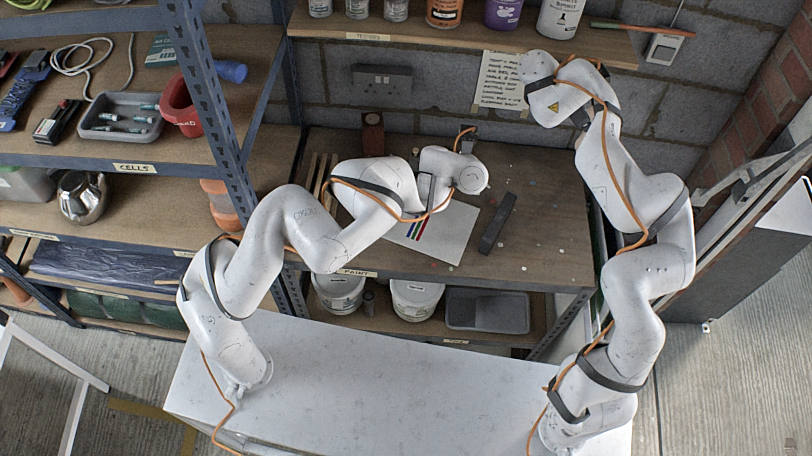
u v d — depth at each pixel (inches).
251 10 45.06
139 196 52.03
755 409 74.43
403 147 56.51
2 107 39.13
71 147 37.44
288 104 55.22
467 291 64.32
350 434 44.06
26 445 67.40
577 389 31.35
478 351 74.88
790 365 78.57
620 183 28.94
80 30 25.99
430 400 45.98
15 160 37.86
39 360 75.54
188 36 26.31
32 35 26.18
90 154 37.06
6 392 71.75
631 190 28.44
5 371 73.73
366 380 46.83
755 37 40.59
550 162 56.09
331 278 59.49
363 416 44.99
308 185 50.45
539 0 41.68
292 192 34.29
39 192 50.20
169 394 45.07
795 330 82.39
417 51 48.01
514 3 37.58
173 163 36.76
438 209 43.03
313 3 39.02
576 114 40.08
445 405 45.75
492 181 54.36
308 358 47.77
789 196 59.73
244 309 35.23
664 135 53.71
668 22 41.36
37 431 68.91
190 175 37.85
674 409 75.11
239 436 66.85
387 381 46.85
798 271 89.54
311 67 50.78
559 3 36.79
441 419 45.04
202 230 50.02
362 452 43.22
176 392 45.23
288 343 48.50
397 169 37.43
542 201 53.17
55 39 45.51
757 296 86.40
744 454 70.28
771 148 43.31
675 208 28.46
